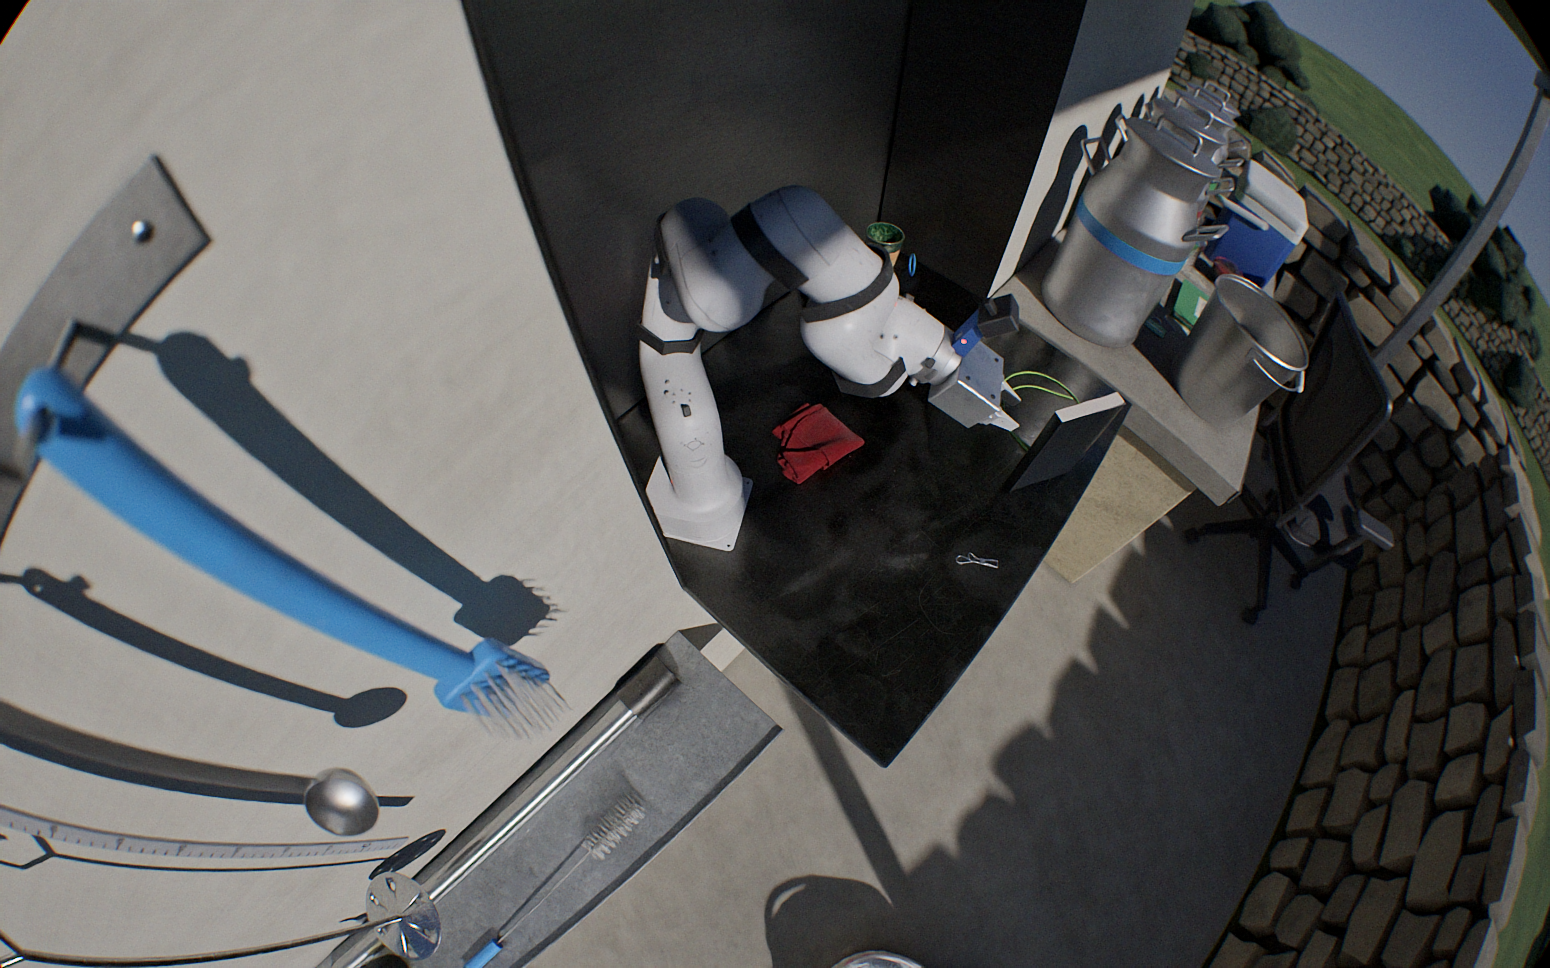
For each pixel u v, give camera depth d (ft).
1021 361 3.336
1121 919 3.587
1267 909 2.958
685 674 2.943
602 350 2.622
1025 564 2.687
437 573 1.217
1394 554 4.183
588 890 2.365
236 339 0.515
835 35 2.114
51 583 0.311
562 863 2.428
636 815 2.535
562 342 1.097
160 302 0.372
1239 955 2.808
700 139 2.111
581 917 2.287
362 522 0.931
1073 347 3.420
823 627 2.554
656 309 1.990
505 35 1.162
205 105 0.269
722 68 1.874
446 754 1.798
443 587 1.266
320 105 0.411
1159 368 3.373
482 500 1.204
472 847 2.304
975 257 3.383
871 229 3.508
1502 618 1.654
